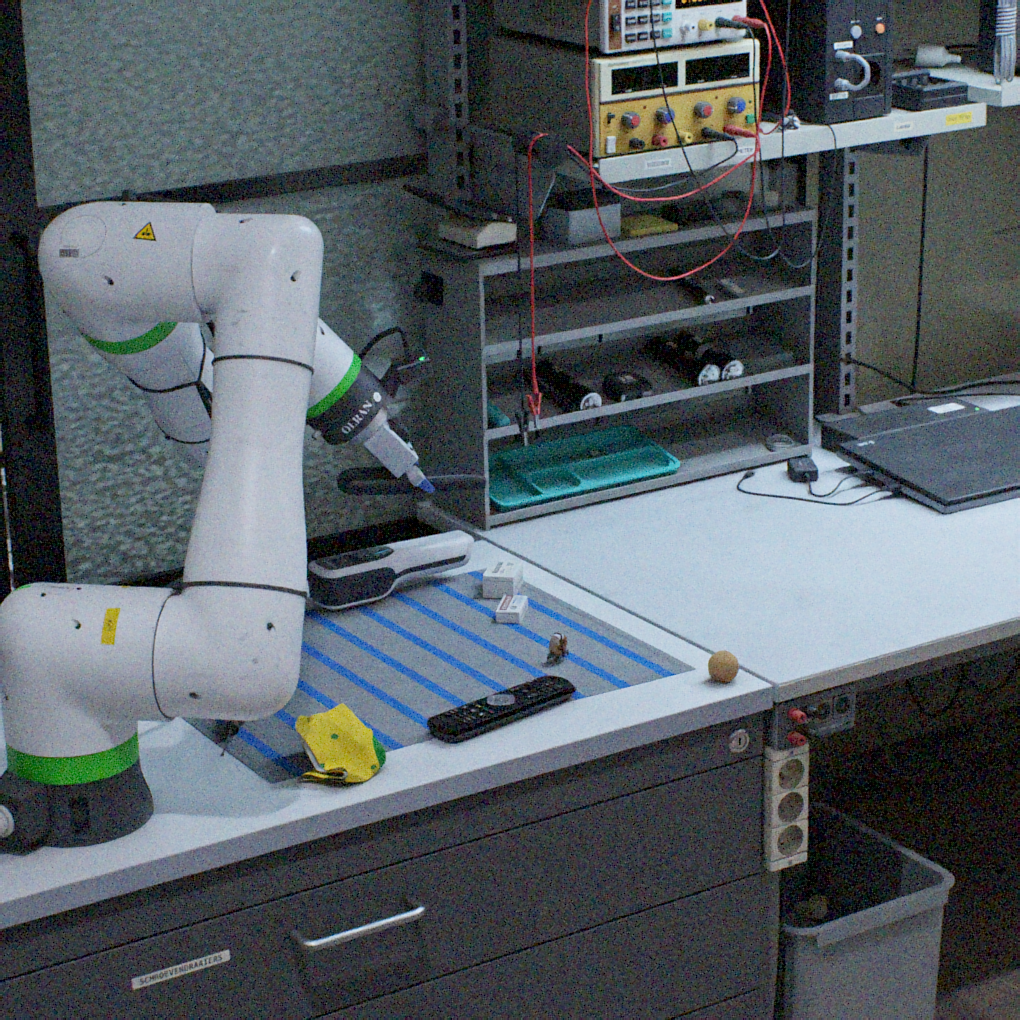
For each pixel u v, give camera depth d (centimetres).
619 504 367.3
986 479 366.3
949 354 432.0
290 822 272.4
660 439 383.8
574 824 294.9
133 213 270.2
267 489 263.4
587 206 355.2
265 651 260.4
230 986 275.1
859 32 355.3
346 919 281.0
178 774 284.0
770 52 335.4
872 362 423.3
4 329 334.7
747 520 359.7
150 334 279.9
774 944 321.9
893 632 319.1
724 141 339.5
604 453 377.4
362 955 283.5
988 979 384.0
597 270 372.9
